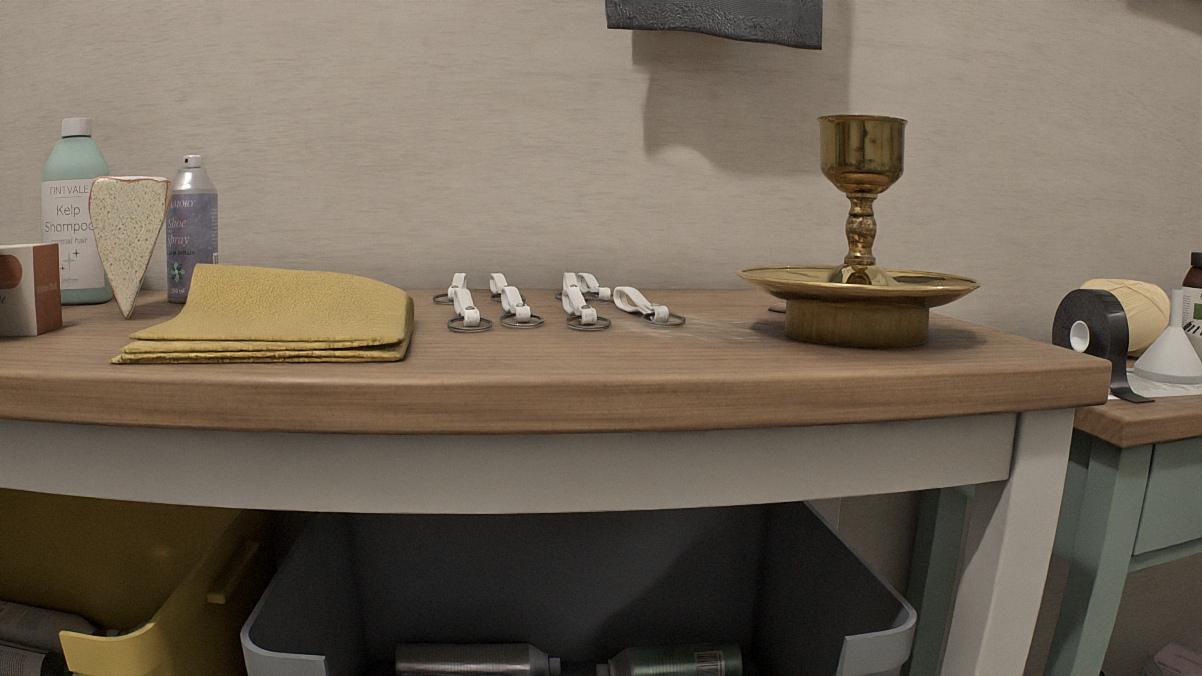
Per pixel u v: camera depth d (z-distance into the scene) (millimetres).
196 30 704
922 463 416
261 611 454
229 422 348
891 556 868
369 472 379
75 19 681
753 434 401
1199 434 507
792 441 404
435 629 752
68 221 580
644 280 791
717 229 794
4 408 331
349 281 484
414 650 695
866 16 786
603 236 781
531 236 773
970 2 798
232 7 706
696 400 374
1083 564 544
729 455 401
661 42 764
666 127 775
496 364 394
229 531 571
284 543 779
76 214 582
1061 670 550
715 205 791
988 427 419
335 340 396
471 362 398
